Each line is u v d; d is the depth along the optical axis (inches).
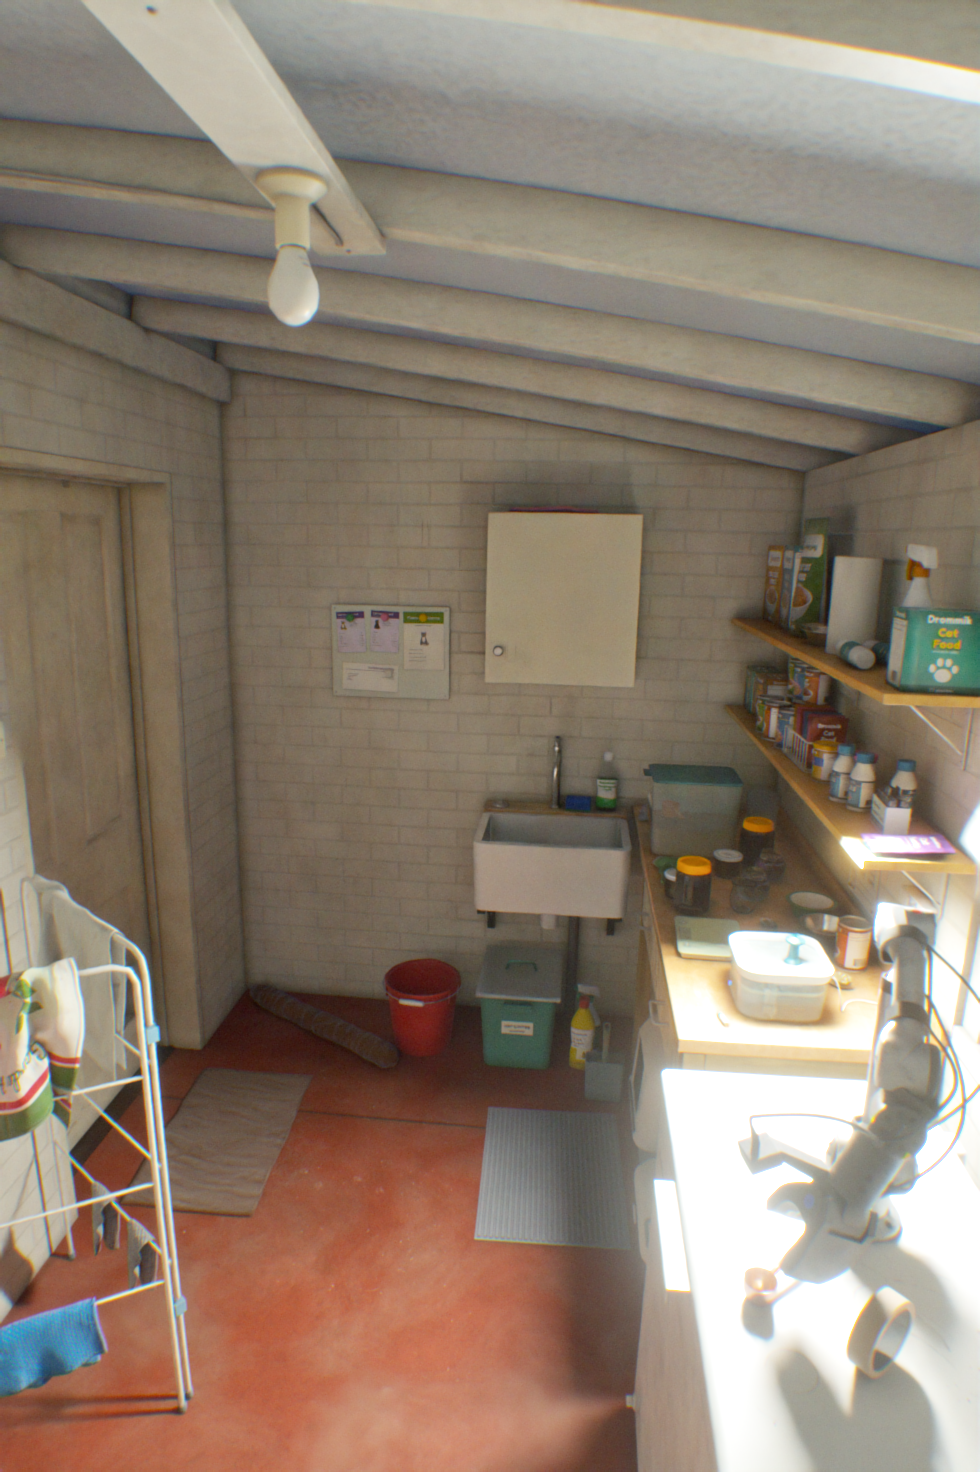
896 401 67.63
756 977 68.53
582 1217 93.97
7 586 86.84
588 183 44.01
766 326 63.48
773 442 113.31
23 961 81.65
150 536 108.50
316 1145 105.10
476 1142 106.35
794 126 34.10
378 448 120.89
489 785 129.93
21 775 80.61
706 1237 48.91
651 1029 104.60
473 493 120.88
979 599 63.38
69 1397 71.46
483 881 114.02
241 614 128.22
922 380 67.07
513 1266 87.50
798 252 45.08
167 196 47.43
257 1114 110.21
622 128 37.29
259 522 124.93
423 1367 75.90
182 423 110.11
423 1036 123.29
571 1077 119.97
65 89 42.66
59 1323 63.50
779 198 41.22
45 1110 58.61
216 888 127.98
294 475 122.93
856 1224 41.76
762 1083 63.54
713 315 63.44
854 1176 41.52
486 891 114.31
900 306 45.11
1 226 71.86
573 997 134.47
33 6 34.49
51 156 47.91
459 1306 82.53
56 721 96.38
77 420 86.67
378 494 122.28
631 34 24.42
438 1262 87.84
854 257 44.83
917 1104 40.38
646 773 108.13
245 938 139.98
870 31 22.66
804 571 95.21
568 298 66.51
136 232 68.76
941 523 70.63
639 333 68.60
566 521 110.42
